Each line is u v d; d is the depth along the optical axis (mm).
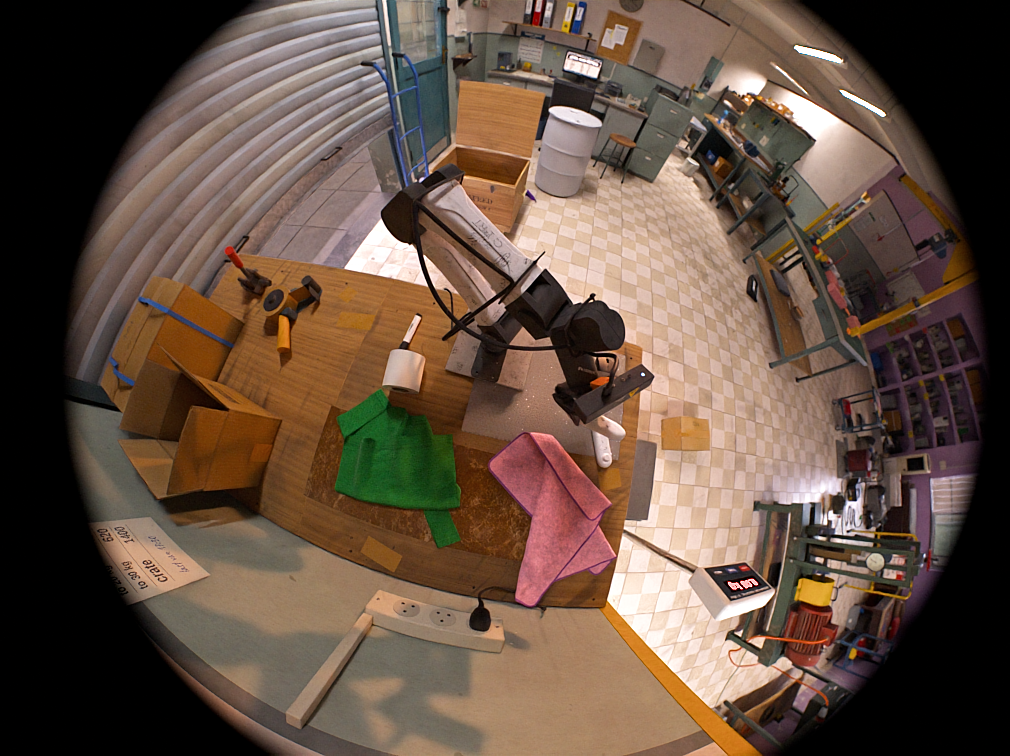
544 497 493
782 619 761
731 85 2660
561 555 466
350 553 396
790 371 1960
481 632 280
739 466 1491
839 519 1522
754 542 1314
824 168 1303
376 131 1053
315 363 507
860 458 1558
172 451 242
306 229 1521
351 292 580
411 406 521
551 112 1375
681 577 1178
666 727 116
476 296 395
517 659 257
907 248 1553
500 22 1302
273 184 649
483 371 551
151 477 156
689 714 127
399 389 486
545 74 1837
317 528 396
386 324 570
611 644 309
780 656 658
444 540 442
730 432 1566
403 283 614
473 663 232
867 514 1597
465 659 237
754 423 1640
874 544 1491
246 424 343
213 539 212
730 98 2943
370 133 1020
